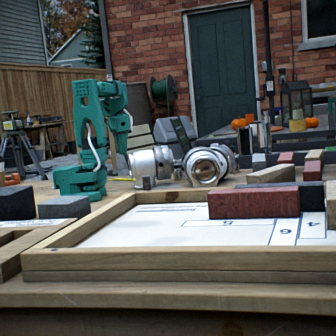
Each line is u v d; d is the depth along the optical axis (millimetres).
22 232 777
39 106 11780
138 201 929
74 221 801
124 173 6649
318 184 746
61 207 863
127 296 545
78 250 595
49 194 1215
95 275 586
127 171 6633
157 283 560
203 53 6747
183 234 697
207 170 991
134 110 6451
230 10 6578
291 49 6363
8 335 637
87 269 588
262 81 6508
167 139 4980
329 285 512
